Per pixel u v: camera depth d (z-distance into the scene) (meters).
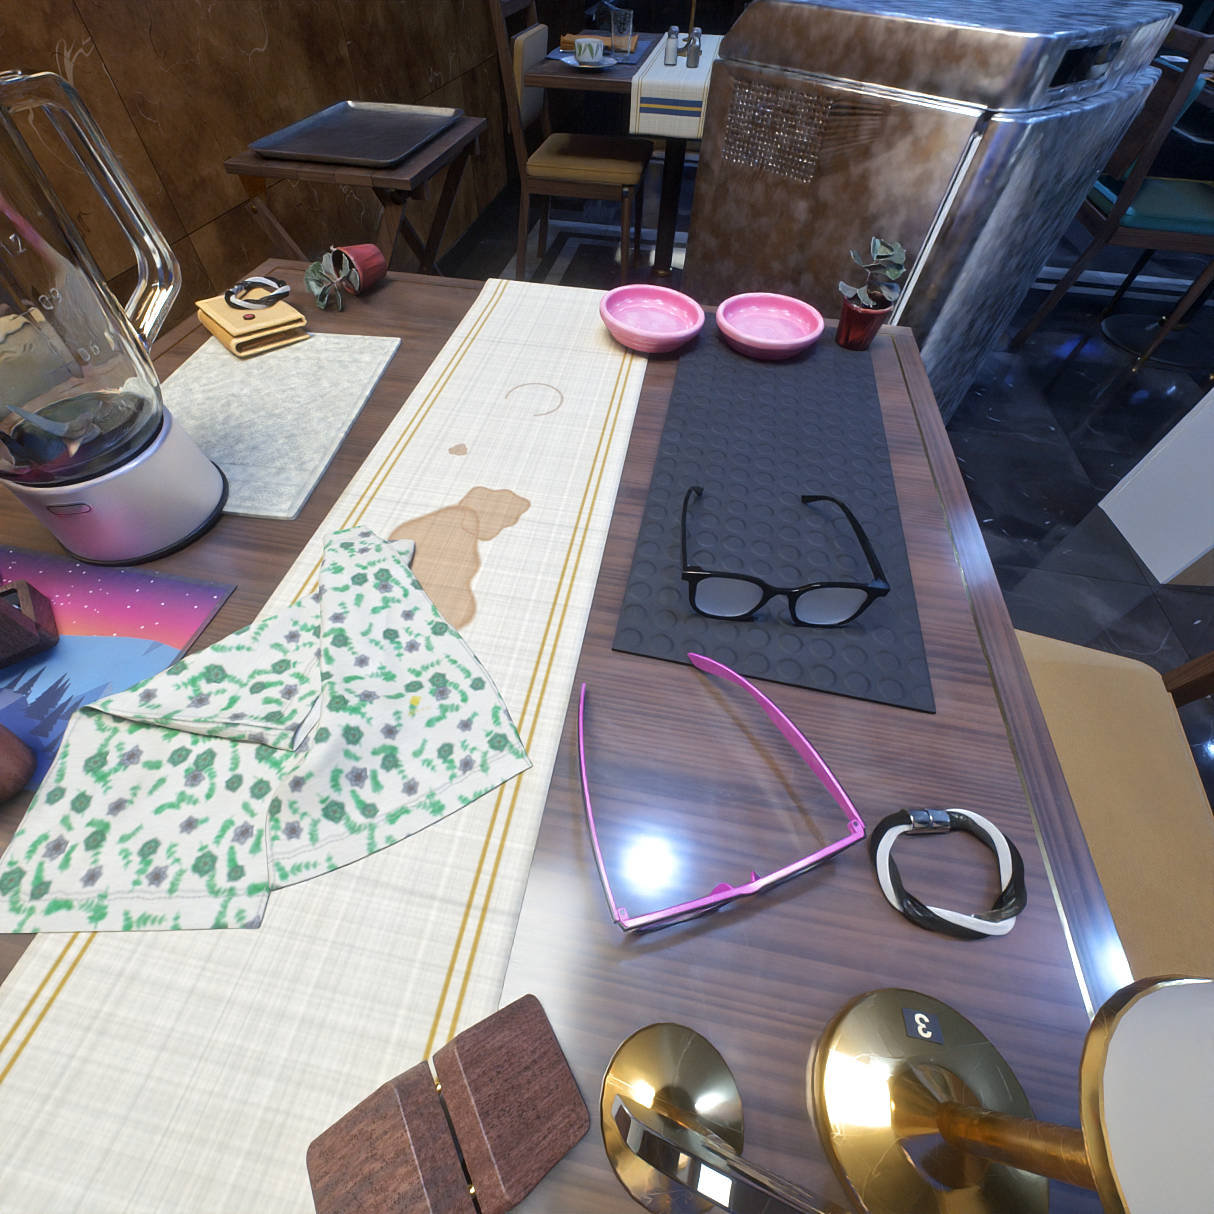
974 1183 0.222
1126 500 1.545
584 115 2.734
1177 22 2.957
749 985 0.276
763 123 1.130
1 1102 0.243
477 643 0.397
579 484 0.505
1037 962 0.285
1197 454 1.367
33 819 0.316
